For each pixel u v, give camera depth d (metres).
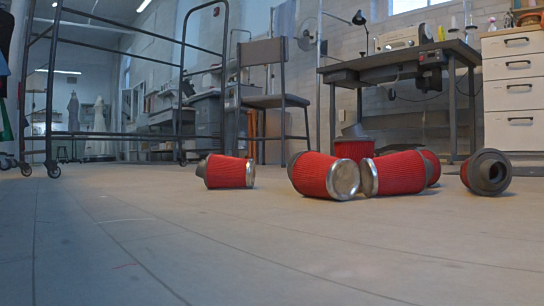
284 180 1.028
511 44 1.807
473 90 2.306
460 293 0.189
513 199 0.559
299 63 3.662
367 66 2.440
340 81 2.588
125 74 9.073
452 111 2.037
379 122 2.782
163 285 0.186
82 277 0.179
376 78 2.479
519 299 0.174
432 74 2.336
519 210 0.452
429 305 0.175
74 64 8.728
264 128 2.443
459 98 2.609
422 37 2.277
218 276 0.211
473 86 2.307
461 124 2.373
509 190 0.689
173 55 6.067
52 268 0.184
